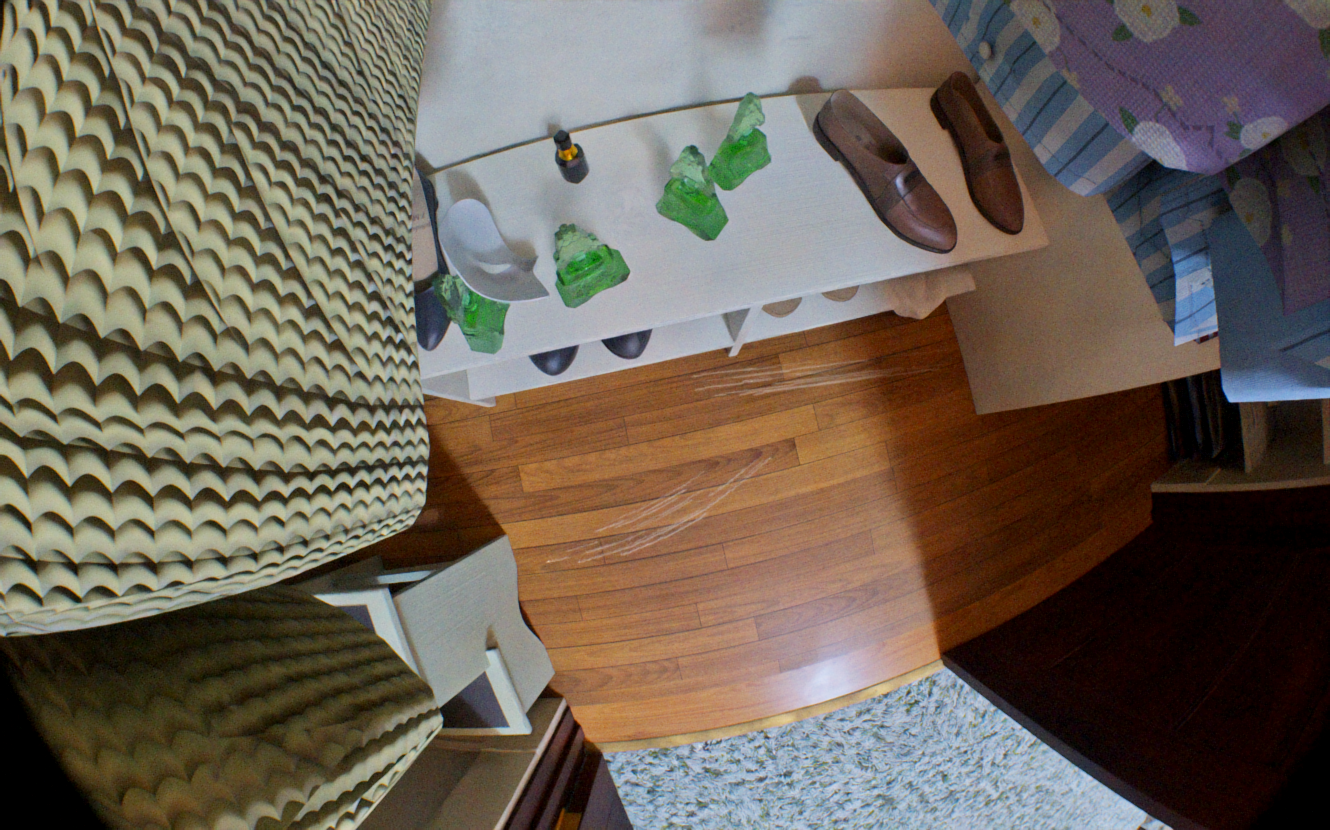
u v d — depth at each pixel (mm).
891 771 709
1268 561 295
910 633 795
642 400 918
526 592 834
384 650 64
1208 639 294
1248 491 464
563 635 814
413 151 107
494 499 877
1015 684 544
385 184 89
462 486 883
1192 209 116
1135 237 178
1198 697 210
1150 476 833
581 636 813
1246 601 278
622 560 849
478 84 513
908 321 943
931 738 728
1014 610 789
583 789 603
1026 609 786
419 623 476
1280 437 486
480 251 544
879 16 514
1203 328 134
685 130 630
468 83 506
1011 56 182
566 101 594
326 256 65
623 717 769
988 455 874
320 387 58
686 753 748
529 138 651
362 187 79
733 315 748
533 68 516
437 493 879
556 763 602
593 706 775
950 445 883
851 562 838
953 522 846
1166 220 135
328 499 55
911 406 904
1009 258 702
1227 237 92
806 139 625
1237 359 89
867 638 798
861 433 895
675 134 629
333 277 66
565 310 575
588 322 571
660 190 609
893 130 629
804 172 612
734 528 860
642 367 932
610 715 770
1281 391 66
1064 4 57
